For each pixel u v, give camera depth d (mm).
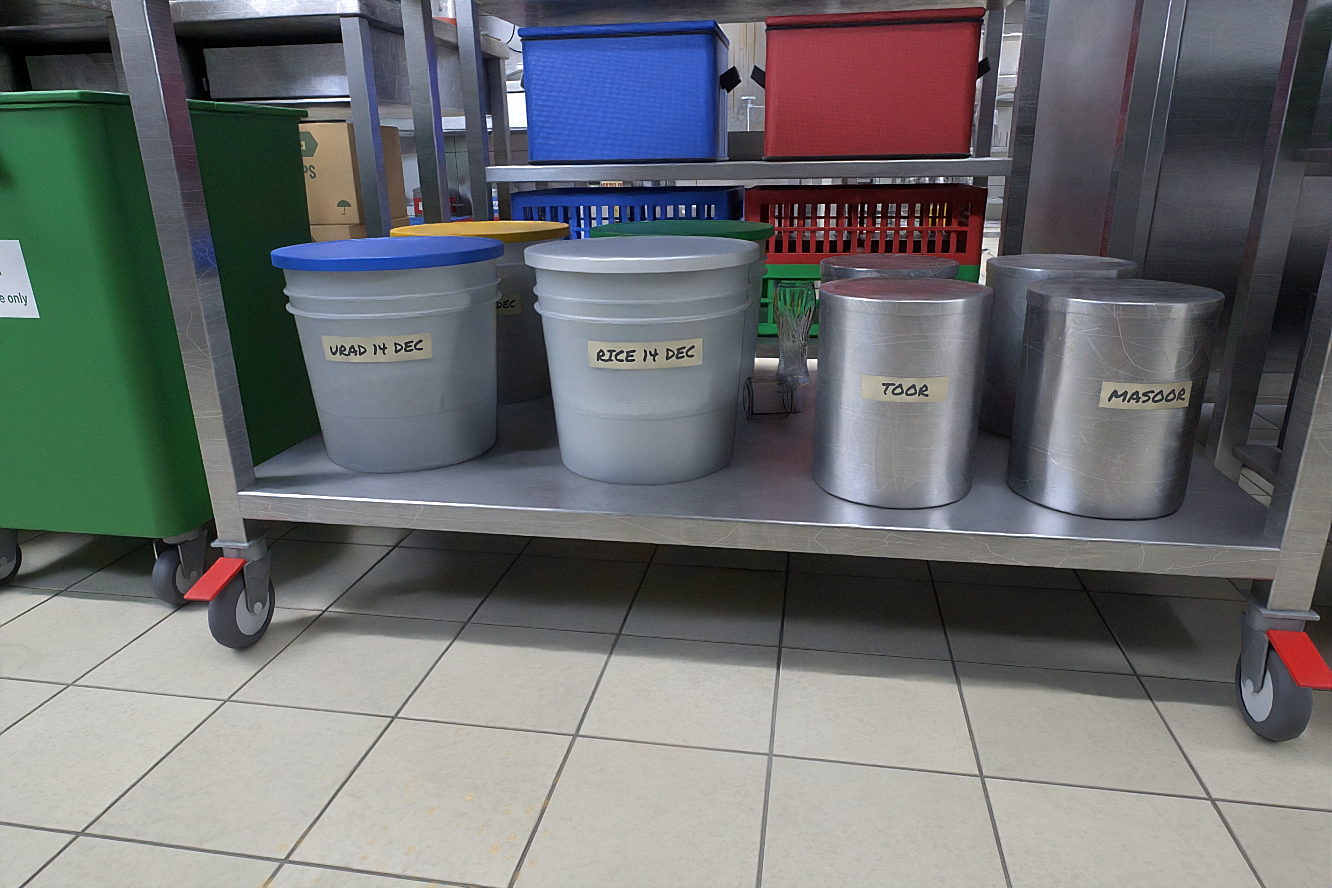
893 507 918
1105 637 1041
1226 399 1205
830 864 715
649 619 1099
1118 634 1047
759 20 2146
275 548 1321
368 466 1047
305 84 1799
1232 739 857
